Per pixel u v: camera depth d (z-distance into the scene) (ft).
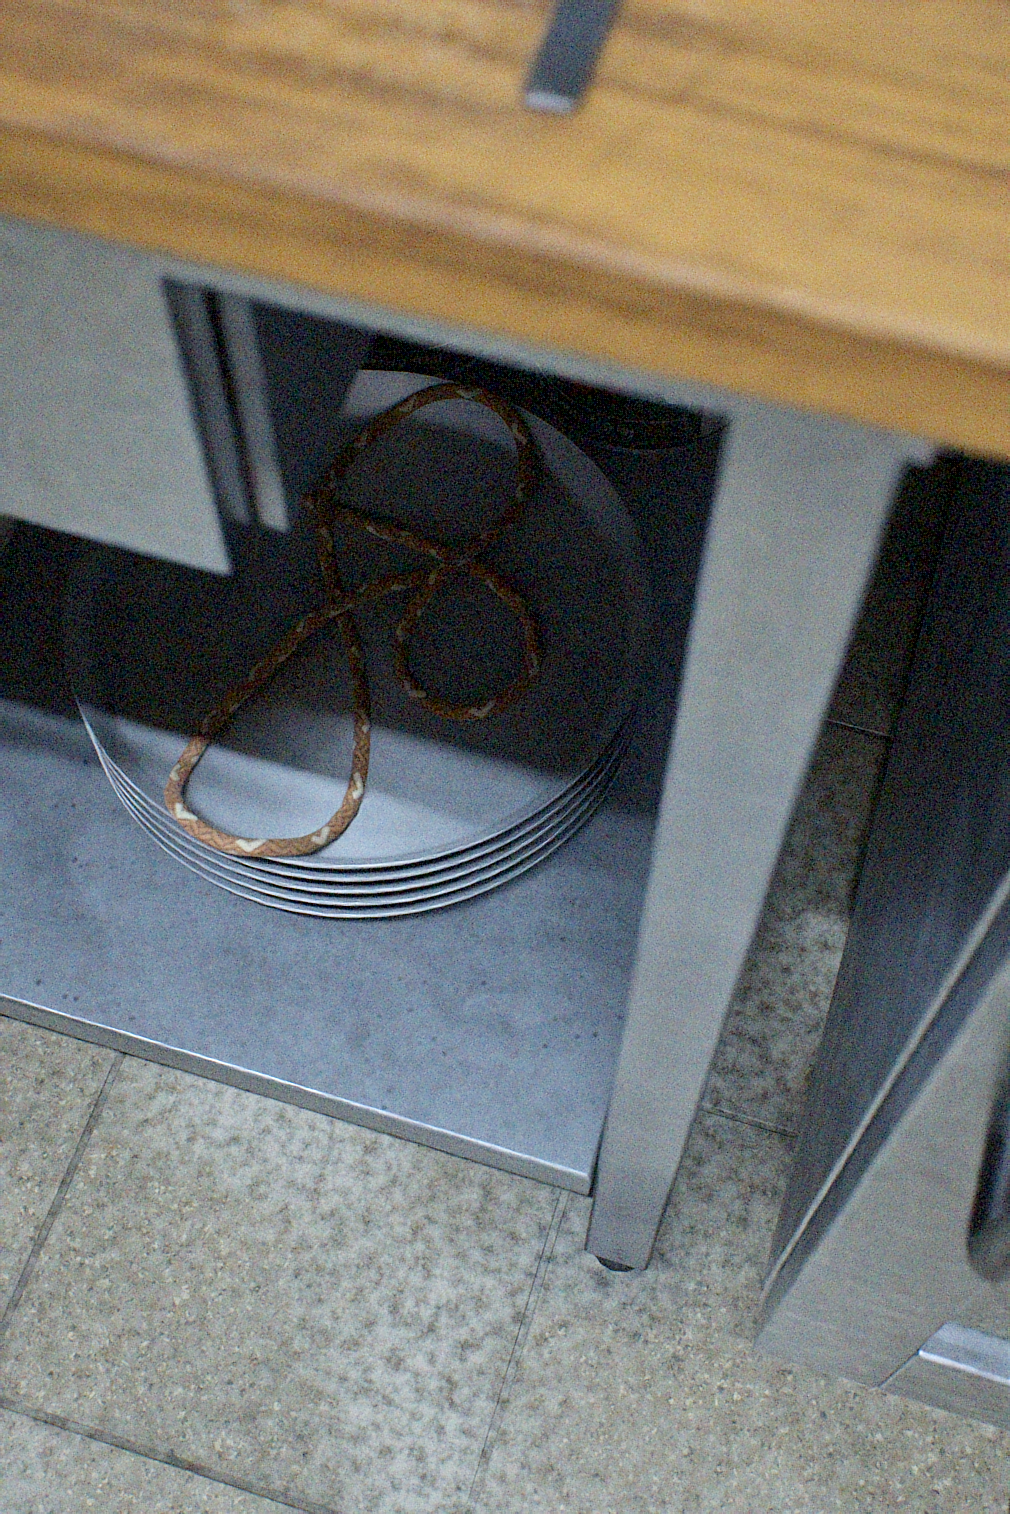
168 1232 3.684
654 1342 3.588
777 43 1.172
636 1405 3.533
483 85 1.152
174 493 1.634
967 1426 3.518
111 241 1.315
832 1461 3.487
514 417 3.472
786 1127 3.797
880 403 1.119
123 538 1.731
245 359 1.553
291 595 3.374
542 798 3.133
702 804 1.817
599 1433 3.508
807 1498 3.455
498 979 3.245
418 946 3.274
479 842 3.057
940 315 1.065
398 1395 3.538
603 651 3.323
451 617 3.354
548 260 1.100
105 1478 3.463
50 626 3.588
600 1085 3.154
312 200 1.119
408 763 3.210
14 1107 3.804
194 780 3.190
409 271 1.146
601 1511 3.442
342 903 3.163
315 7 1.185
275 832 3.143
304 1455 3.485
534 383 3.843
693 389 1.261
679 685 3.534
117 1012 3.211
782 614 1.491
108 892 3.320
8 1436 3.497
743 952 2.099
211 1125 3.789
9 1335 3.587
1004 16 1.185
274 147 1.125
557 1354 3.576
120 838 3.371
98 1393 3.536
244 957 3.262
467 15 1.182
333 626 3.343
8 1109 3.802
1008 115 1.143
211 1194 3.721
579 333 1.148
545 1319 3.608
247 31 1.174
